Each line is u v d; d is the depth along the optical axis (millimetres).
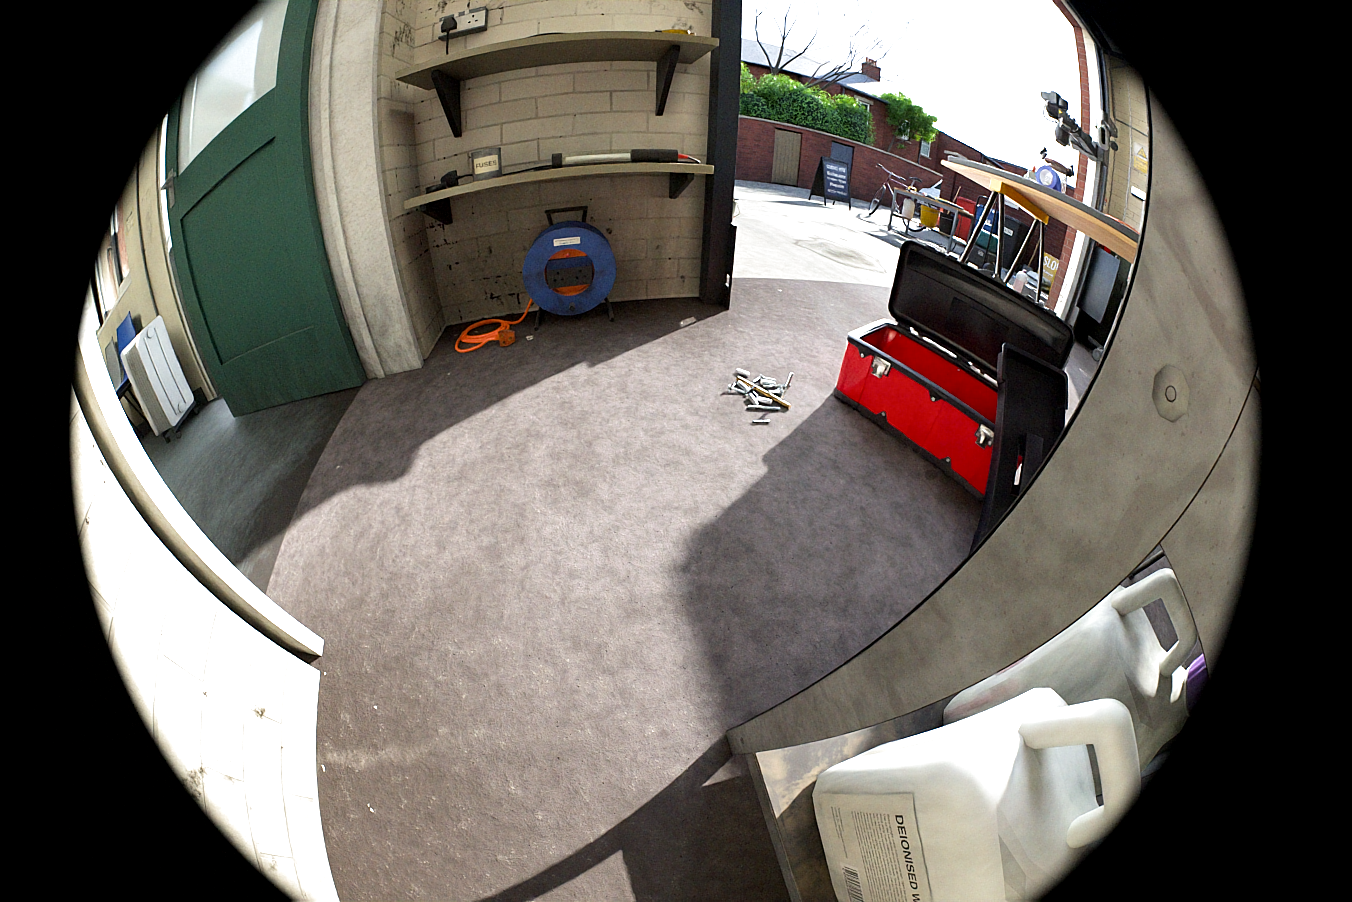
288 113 308
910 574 519
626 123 889
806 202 5155
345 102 403
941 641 82
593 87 784
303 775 168
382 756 267
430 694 360
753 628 473
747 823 264
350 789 204
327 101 367
